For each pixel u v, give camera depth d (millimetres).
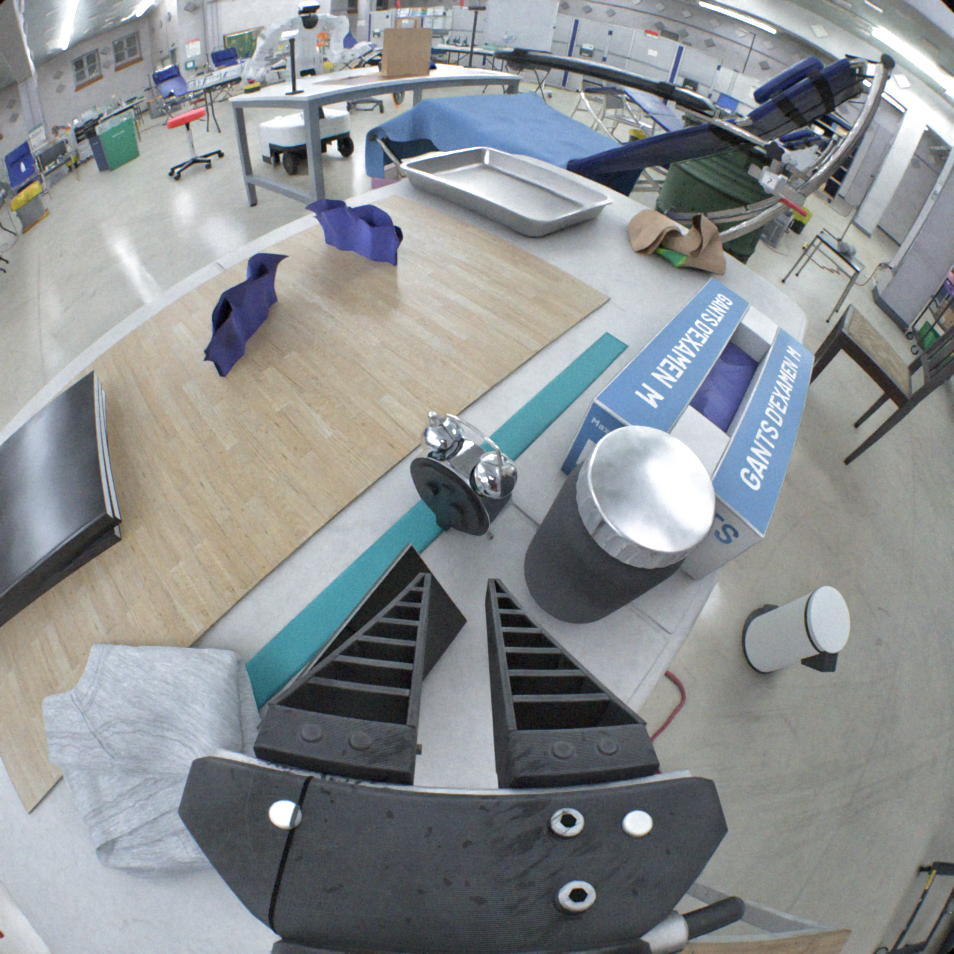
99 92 5191
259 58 1401
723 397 279
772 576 1068
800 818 675
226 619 220
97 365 307
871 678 891
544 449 301
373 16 5985
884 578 1090
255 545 243
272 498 260
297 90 1124
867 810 635
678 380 246
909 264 1990
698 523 150
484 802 59
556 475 291
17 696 149
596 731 81
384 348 334
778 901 525
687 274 466
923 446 1561
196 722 165
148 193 2229
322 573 242
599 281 422
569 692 102
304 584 237
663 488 154
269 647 215
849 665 920
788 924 152
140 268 1605
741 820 701
